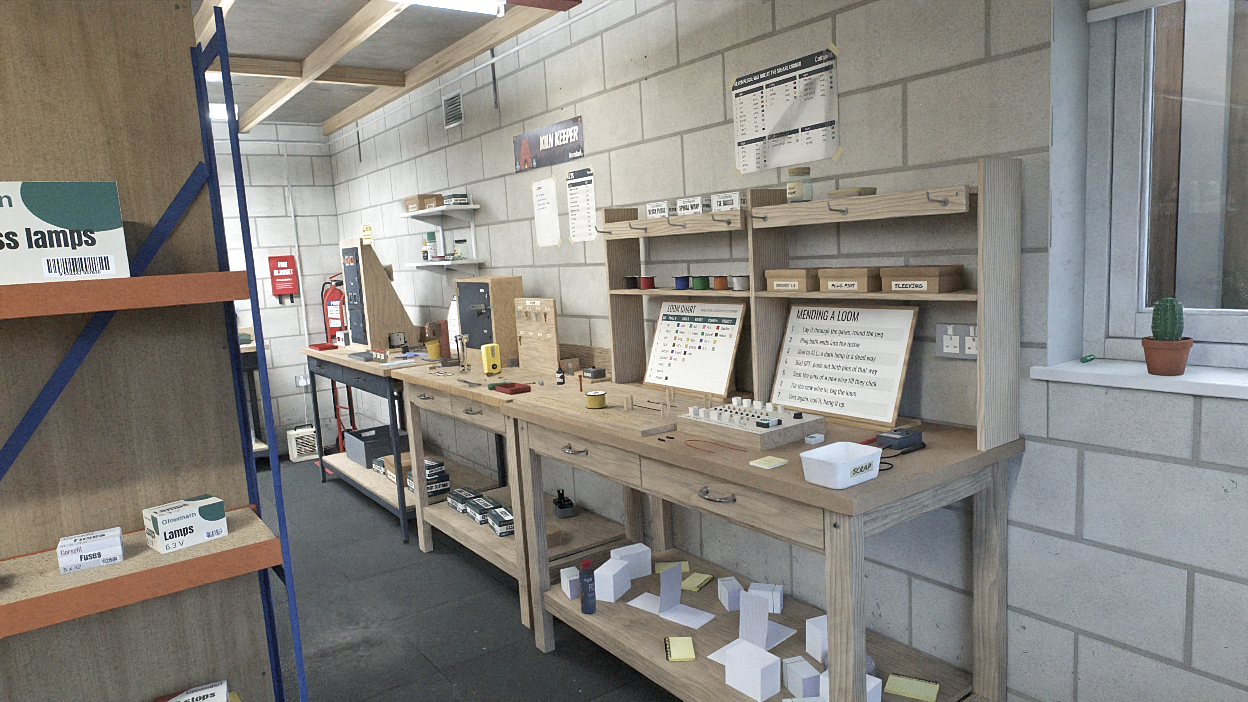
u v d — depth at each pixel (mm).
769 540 2680
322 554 3906
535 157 3594
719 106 2606
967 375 2011
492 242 4061
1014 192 1801
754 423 2029
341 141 5828
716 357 2610
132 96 1317
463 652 2851
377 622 3131
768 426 1971
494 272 4085
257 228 5820
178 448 1397
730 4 2508
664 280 2959
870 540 2331
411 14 3503
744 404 2235
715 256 2714
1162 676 1728
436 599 3310
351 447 4969
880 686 1938
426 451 5138
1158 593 1714
